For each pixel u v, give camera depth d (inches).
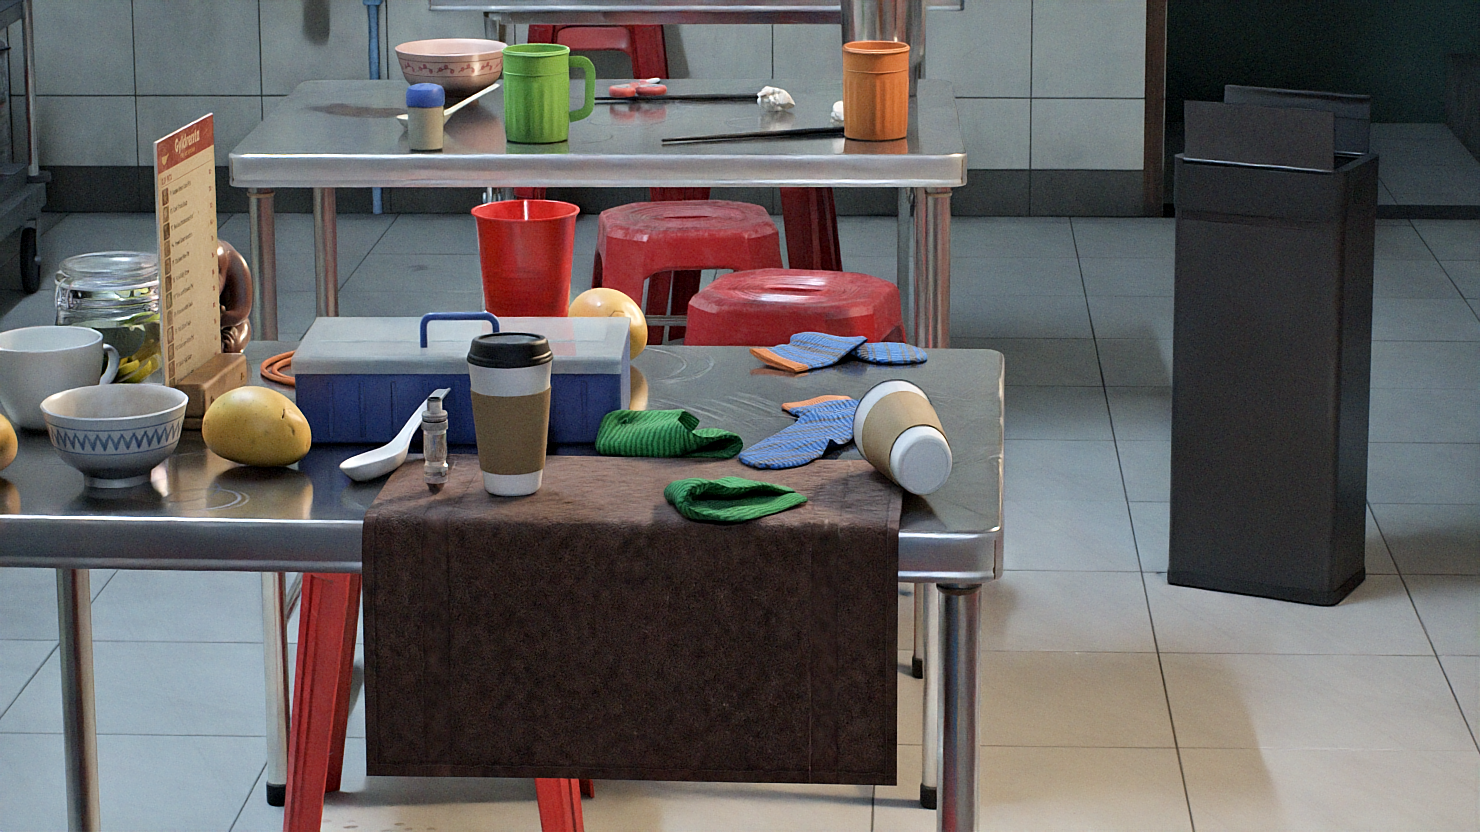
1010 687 188.52
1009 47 316.91
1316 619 200.19
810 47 317.81
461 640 101.96
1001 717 183.70
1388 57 369.49
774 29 317.65
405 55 177.12
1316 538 201.97
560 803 159.74
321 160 163.50
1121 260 300.38
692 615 101.35
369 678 102.41
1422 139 360.92
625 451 108.61
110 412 108.14
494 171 163.42
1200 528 205.38
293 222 318.95
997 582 207.60
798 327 190.93
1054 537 216.86
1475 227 314.34
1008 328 274.60
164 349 111.68
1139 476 230.93
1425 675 190.20
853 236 311.33
